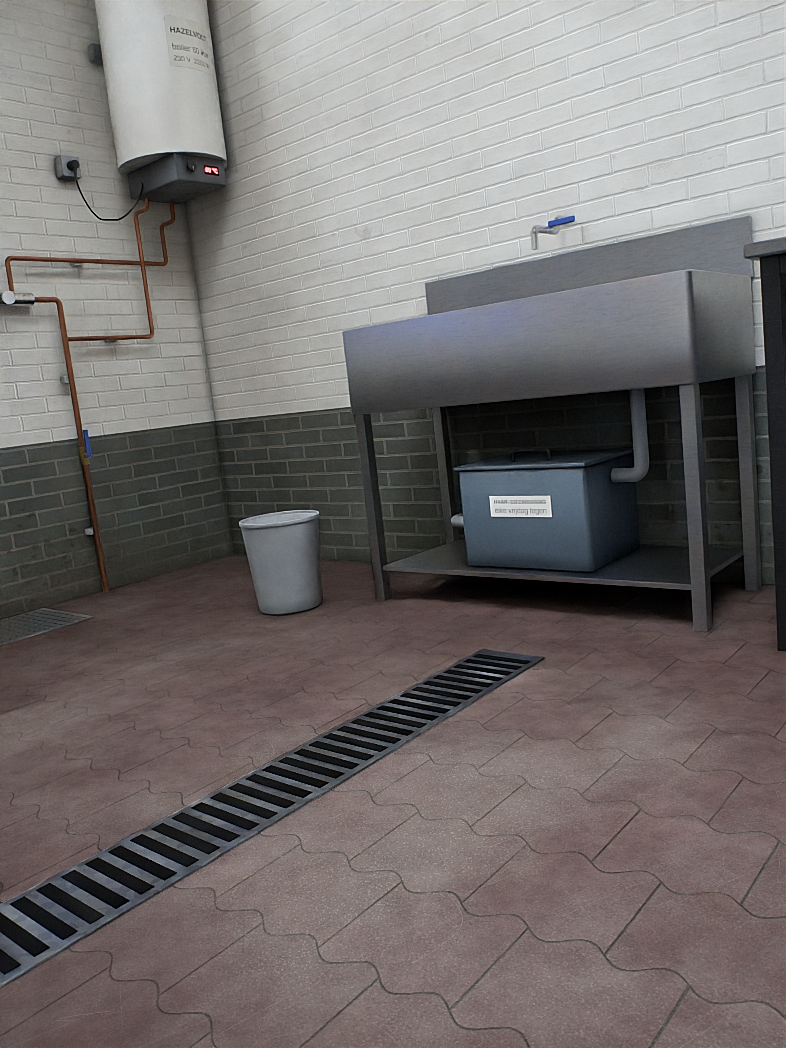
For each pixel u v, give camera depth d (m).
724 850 1.128
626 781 1.352
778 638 1.852
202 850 1.275
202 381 3.771
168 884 1.192
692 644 1.968
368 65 2.927
